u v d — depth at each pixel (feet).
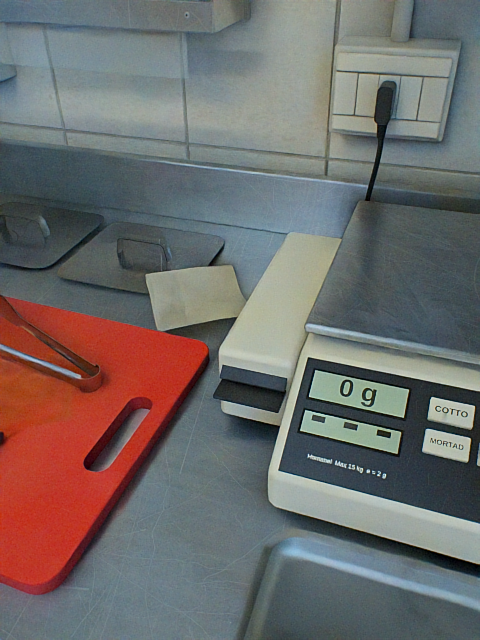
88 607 1.297
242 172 2.597
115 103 2.737
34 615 1.285
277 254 1.969
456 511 1.289
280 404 1.516
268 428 1.718
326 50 2.312
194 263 2.462
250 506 1.500
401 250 1.828
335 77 2.163
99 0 2.106
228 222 2.764
